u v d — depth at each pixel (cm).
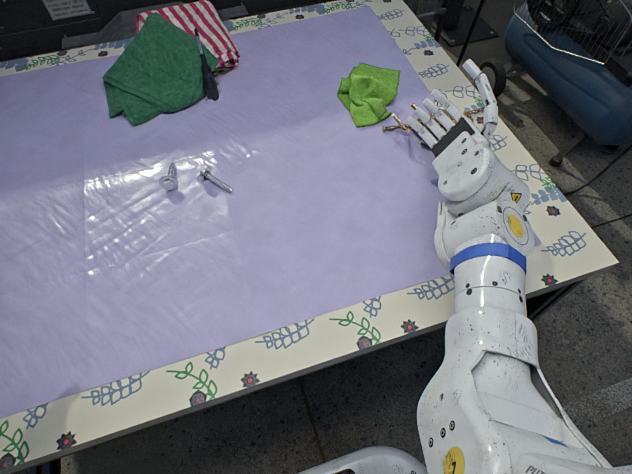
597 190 170.4
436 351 134.8
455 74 93.5
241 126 84.6
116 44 100.1
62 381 57.6
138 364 58.8
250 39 100.9
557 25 158.2
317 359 59.2
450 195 54.4
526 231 51.0
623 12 137.1
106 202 74.2
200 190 75.7
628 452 119.0
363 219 72.1
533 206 73.6
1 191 75.6
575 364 132.4
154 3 138.5
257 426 123.0
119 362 58.9
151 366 58.6
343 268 66.9
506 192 53.6
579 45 158.1
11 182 76.7
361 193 75.1
